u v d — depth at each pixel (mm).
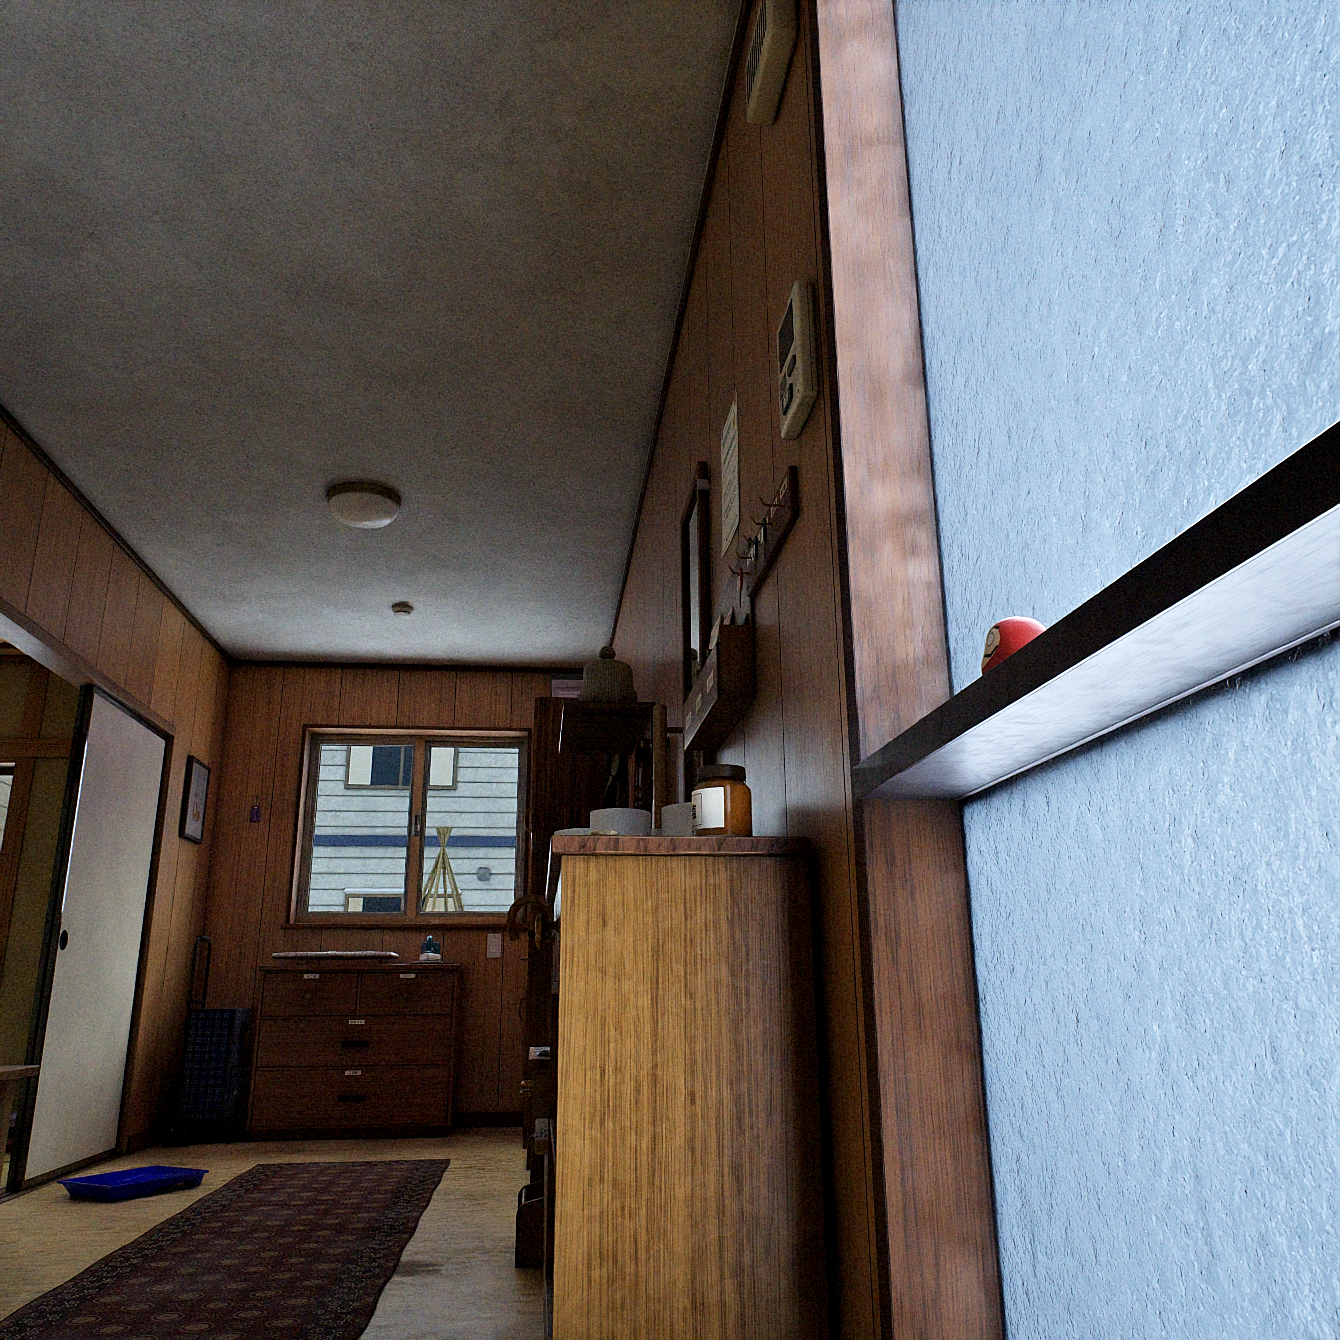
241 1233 3161
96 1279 2657
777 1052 1343
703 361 2632
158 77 2283
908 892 1188
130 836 4855
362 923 5902
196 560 4811
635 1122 1302
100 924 4547
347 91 2322
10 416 3591
